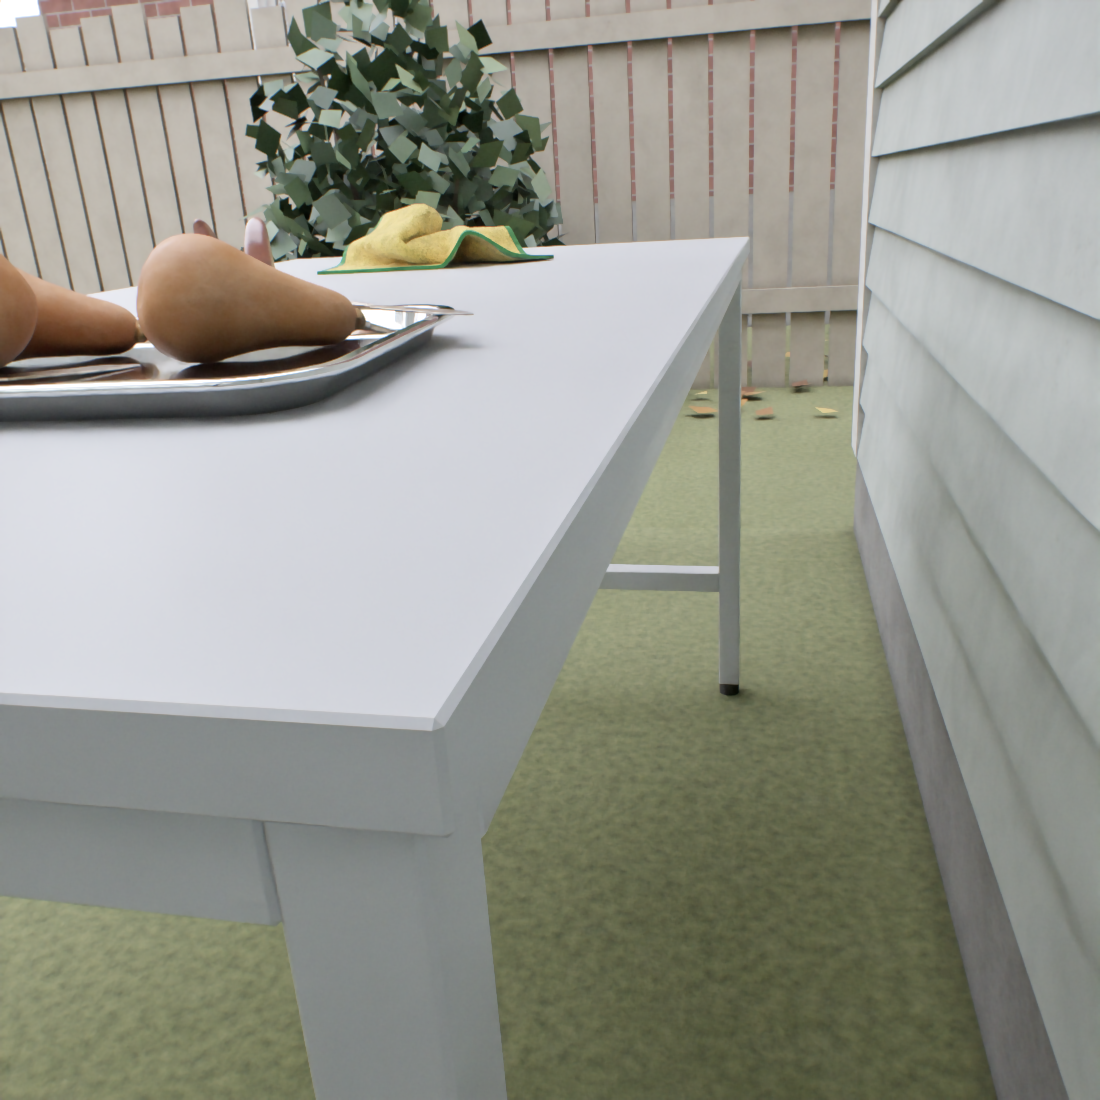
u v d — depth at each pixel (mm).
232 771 169
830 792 1365
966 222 1078
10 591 224
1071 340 731
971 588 1039
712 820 1321
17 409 410
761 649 1792
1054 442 738
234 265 512
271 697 168
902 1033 977
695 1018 1010
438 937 188
